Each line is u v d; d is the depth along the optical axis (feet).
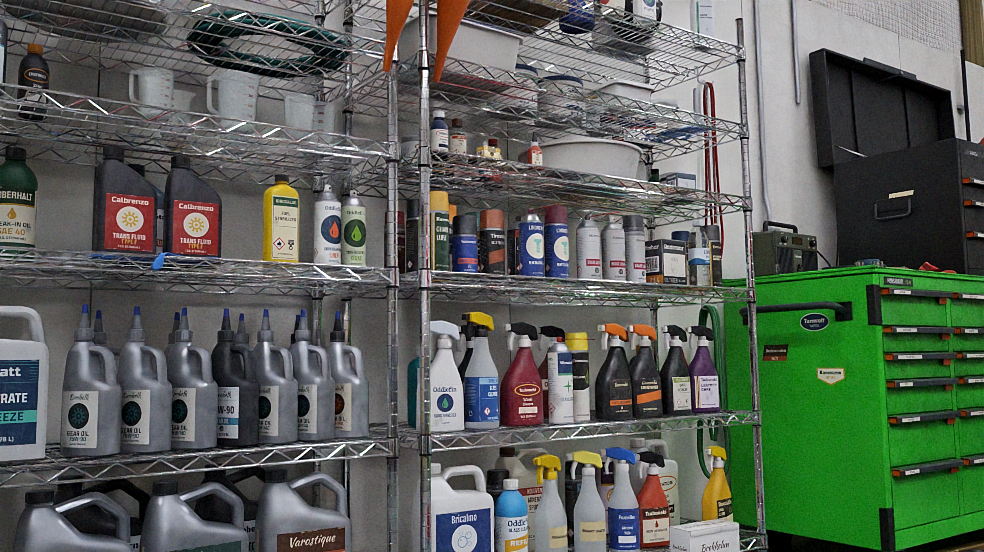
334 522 5.995
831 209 12.344
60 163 6.475
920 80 13.544
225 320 5.881
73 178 6.518
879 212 11.211
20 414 4.928
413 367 7.247
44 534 4.982
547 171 7.392
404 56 7.232
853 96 12.695
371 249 7.946
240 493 6.335
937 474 9.046
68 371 5.266
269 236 5.954
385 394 7.892
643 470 8.413
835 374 8.987
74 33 6.165
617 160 8.011
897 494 8.570
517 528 6.905
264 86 7.357
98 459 5.079
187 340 5.687
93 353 5.304
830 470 8.982
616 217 9.823
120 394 5.309
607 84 8.106
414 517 6.633
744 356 9.966
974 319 9.823
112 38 5.963
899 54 13.881
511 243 7.637
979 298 9.738
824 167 11.987
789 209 11.758
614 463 9.456
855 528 8.718
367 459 7.726
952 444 9.281
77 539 5.082
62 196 6.462
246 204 7.290
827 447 9.024
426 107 6.570
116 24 6.011
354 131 7.957
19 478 6.128
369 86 7.375
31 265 4.887
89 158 6.598
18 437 4.911
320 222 6.163
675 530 7.505
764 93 11.671
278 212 5.988
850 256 11.529
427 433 6.309
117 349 5.897
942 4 15.728
